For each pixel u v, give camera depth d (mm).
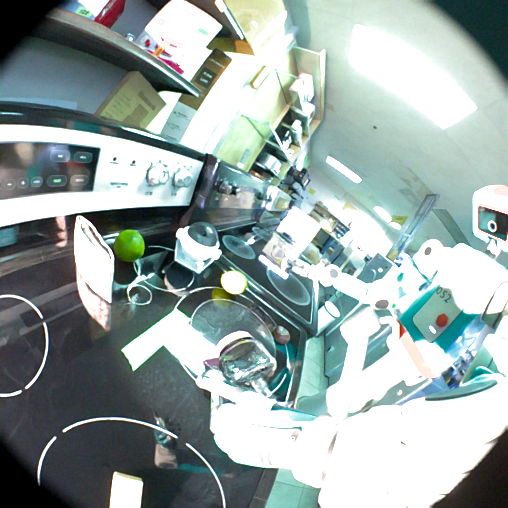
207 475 107
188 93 567
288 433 59
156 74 439
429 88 542
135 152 285
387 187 3191
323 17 520
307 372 1495
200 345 295
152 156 330
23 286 136
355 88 1259
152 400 169
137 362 203
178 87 558
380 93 1063
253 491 99
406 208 3217
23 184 110
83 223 216
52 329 142
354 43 655
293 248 1250
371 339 1313
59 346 135
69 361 133
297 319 537
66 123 130
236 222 987
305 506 312
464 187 1033
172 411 171
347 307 2141
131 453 92
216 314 383
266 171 2754
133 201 349
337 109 1942
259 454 57
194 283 425
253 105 1324
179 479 89
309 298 717
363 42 587
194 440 148
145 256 395
